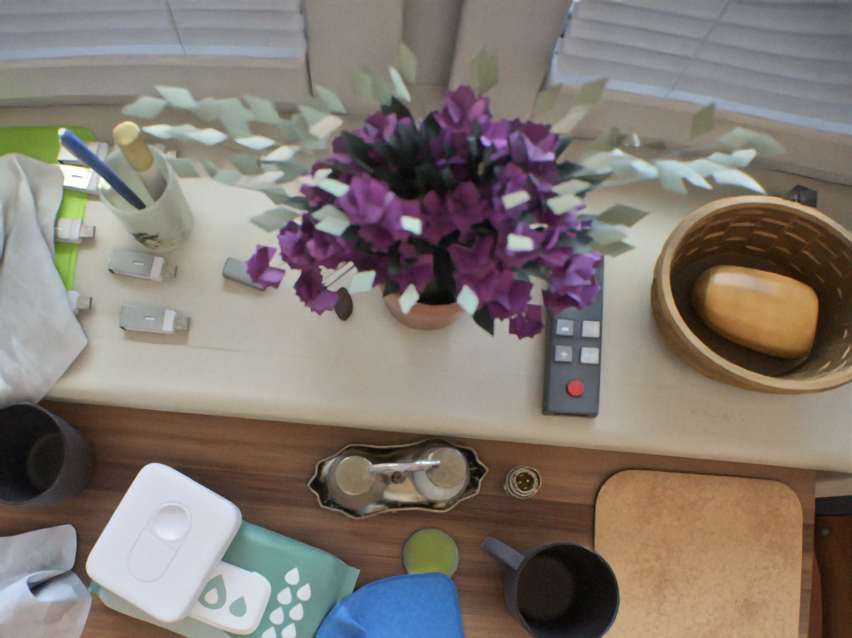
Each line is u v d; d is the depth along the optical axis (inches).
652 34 17.07
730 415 24.23
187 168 18.27
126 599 23.75
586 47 17.90
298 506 27.17
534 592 26.55
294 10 17.24
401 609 26.69
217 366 24.39
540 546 24.02
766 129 21.36
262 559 24.96
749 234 23.67
